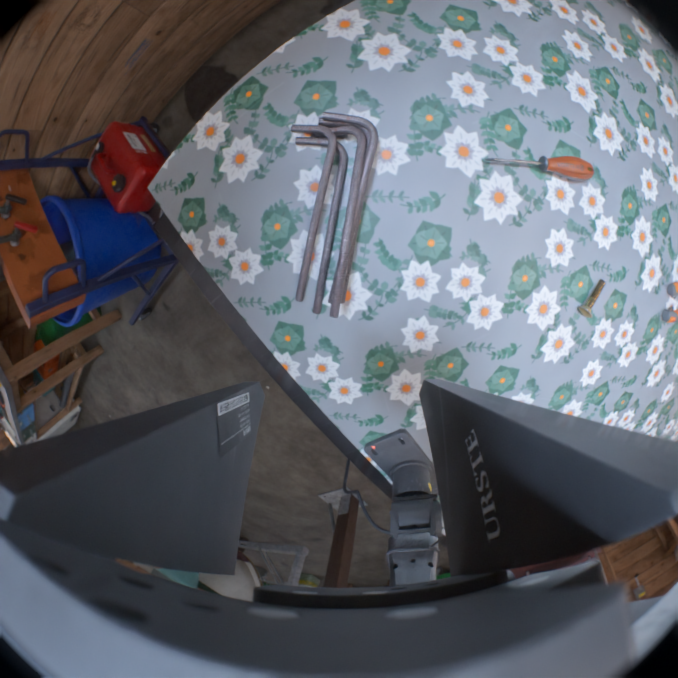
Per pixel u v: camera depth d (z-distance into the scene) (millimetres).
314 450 1525
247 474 84
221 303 345
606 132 155
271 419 1476
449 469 72
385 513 1725
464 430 64
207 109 836
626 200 183
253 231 295
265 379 1360
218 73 753
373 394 360
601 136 161
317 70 203
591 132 164
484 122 200
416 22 156
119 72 479
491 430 51
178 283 1216
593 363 280
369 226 273
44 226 499
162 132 894
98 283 622
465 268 272
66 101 404
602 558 1852
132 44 402
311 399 385
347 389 363
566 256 238
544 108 171
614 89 119
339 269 253
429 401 96
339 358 346
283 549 1526
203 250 314
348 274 282
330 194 265
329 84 210
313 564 2468
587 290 246
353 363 345
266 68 206
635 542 1031
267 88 218
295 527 2045
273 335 348
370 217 269
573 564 2132
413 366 333
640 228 189
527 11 107
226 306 346
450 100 197
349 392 365
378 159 241
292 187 267
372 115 220
